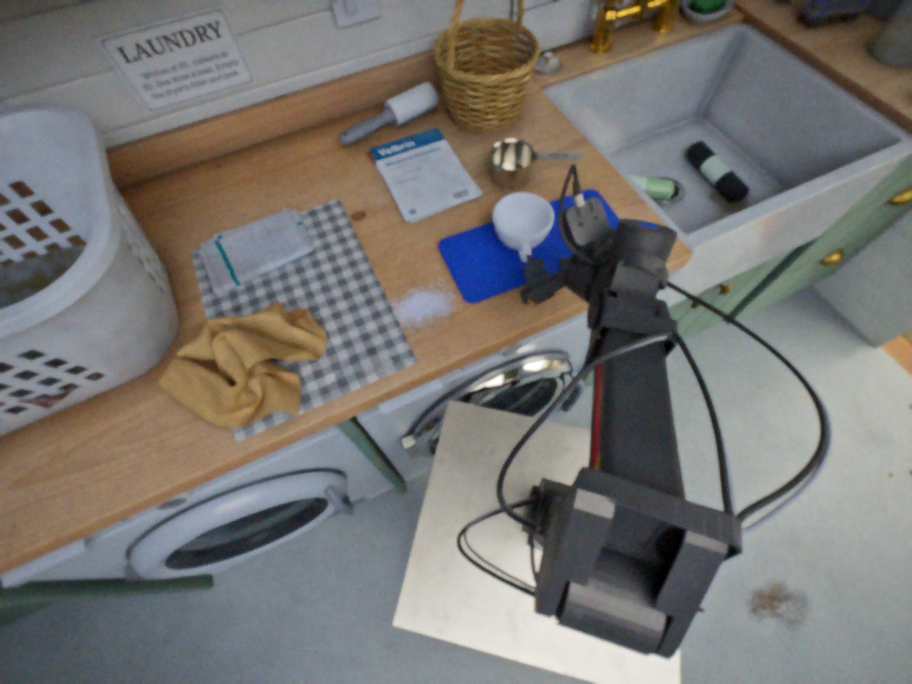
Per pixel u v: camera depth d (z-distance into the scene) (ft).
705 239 2.543
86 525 1.872
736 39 3.569
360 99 3.009
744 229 2.645
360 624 4.224
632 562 0.940
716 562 0.801
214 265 2.447
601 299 1.497
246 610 4.309
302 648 4.150
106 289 1.686
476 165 2.791
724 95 3.861
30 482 1.955
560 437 2.306
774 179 3.744
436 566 2.045
